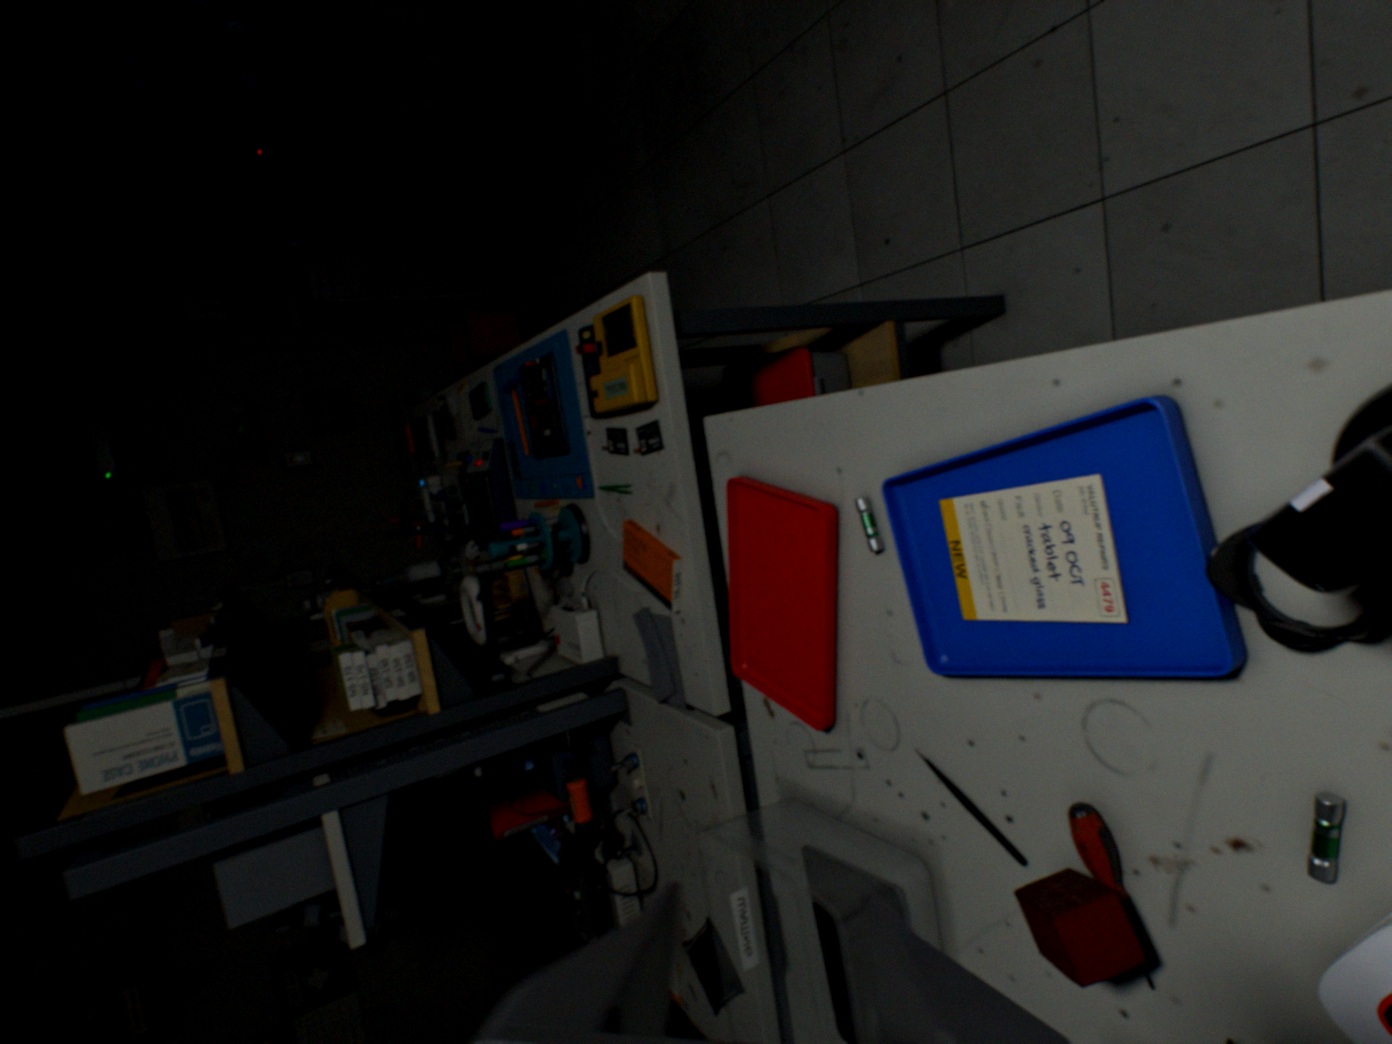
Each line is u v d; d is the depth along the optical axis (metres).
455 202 3.625
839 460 0.769
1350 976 0.439
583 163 2.883
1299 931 0.484
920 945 0.167
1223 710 0.498
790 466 0.839
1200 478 0.483
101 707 1.143
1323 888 0.468
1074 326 1.374
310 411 3.804
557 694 1.451
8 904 3.263
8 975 3.270
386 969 4.068
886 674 0.770
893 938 0.171
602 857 1.574
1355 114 0.998
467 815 3.768
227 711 1.106
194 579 3.574
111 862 1.028
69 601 3.339
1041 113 1.352
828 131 1.792
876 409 0.712
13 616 3.244
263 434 3.702
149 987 3.332
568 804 1.781
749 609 0.960
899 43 1.578
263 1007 3.773
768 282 2.085
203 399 3.572
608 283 2.895
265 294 3.681
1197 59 1.136
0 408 3.203
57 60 3.266
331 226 3.333
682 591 1.155
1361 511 0.300
